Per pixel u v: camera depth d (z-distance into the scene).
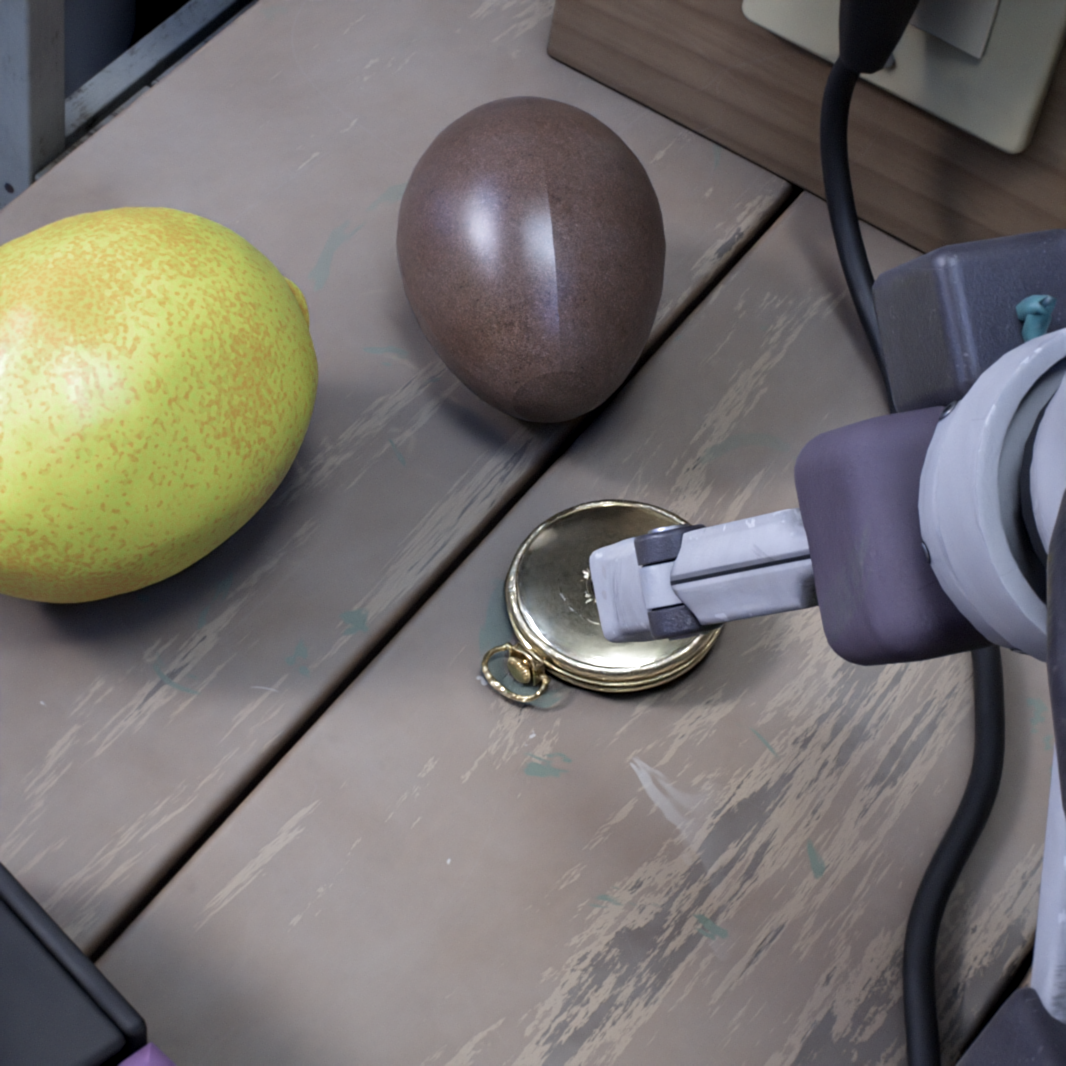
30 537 0.519
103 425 0.515
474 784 0.547
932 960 0.527
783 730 0.565
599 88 0.687
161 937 0.516
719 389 0.625
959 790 0.561
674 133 0.680
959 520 0.348
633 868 0.539
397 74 0.681
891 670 0.579
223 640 0.562
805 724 0.567
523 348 0.574
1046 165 0.623
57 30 1.649
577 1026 0.514
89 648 0.557
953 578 0.363
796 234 0.662
